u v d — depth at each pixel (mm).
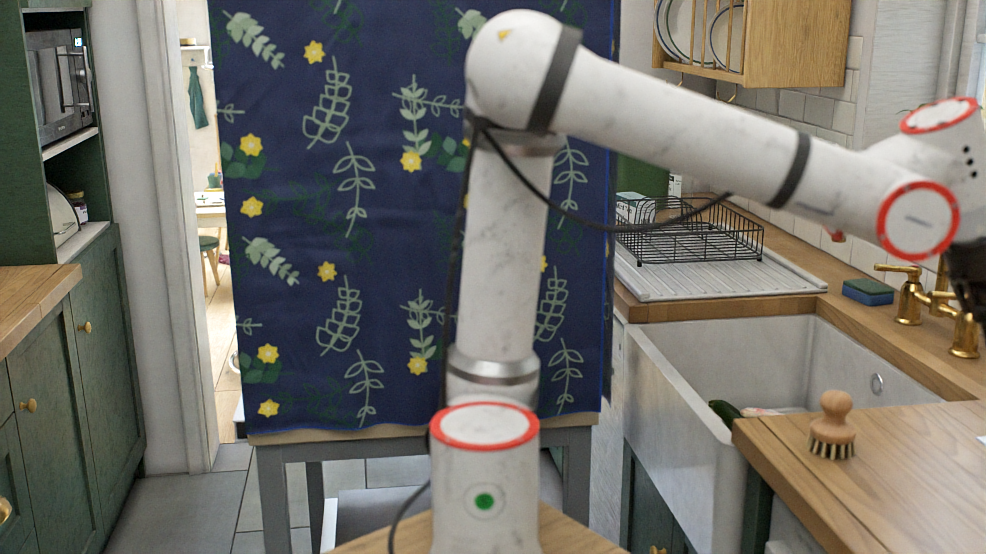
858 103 2159
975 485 1215
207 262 5689
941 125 947
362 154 1413
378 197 1439
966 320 1633
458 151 1419
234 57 1346
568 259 1502
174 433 3091
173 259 2903
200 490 3017
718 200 958
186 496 2980
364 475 3108
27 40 2189
